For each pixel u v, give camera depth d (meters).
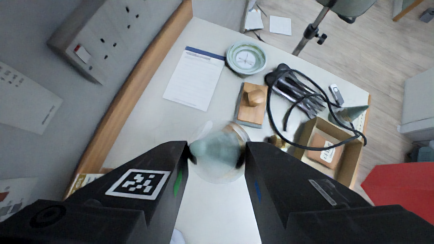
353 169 0.328
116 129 0.361
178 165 0.087
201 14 0.550
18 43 0.146
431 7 1.705
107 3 0.187
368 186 1.110
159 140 0.379
